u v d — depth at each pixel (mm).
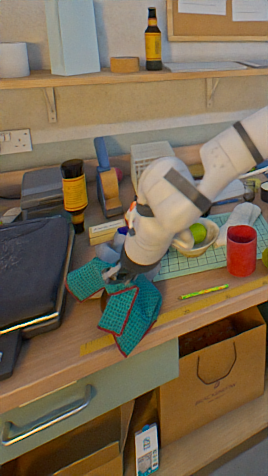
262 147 474
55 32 1058
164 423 1037
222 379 1100
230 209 1139
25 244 799
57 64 1077
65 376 620
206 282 816
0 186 1182
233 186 1299
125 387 715
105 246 813
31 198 976
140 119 1373
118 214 1076
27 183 1023
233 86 1531
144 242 502
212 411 1109
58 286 741
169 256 899
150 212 484
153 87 1371
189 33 1381
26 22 1136
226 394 1120
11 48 993
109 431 1087
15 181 1199
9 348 621
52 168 1124
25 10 1129
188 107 1455
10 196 1196
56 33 1058
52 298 677
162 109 1406
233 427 1103
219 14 1421
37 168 1222
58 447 1052
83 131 1285
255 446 1233
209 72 1219
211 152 464
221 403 1118
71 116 1256
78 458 1027
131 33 1291
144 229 488
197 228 913
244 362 1125
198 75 1202
